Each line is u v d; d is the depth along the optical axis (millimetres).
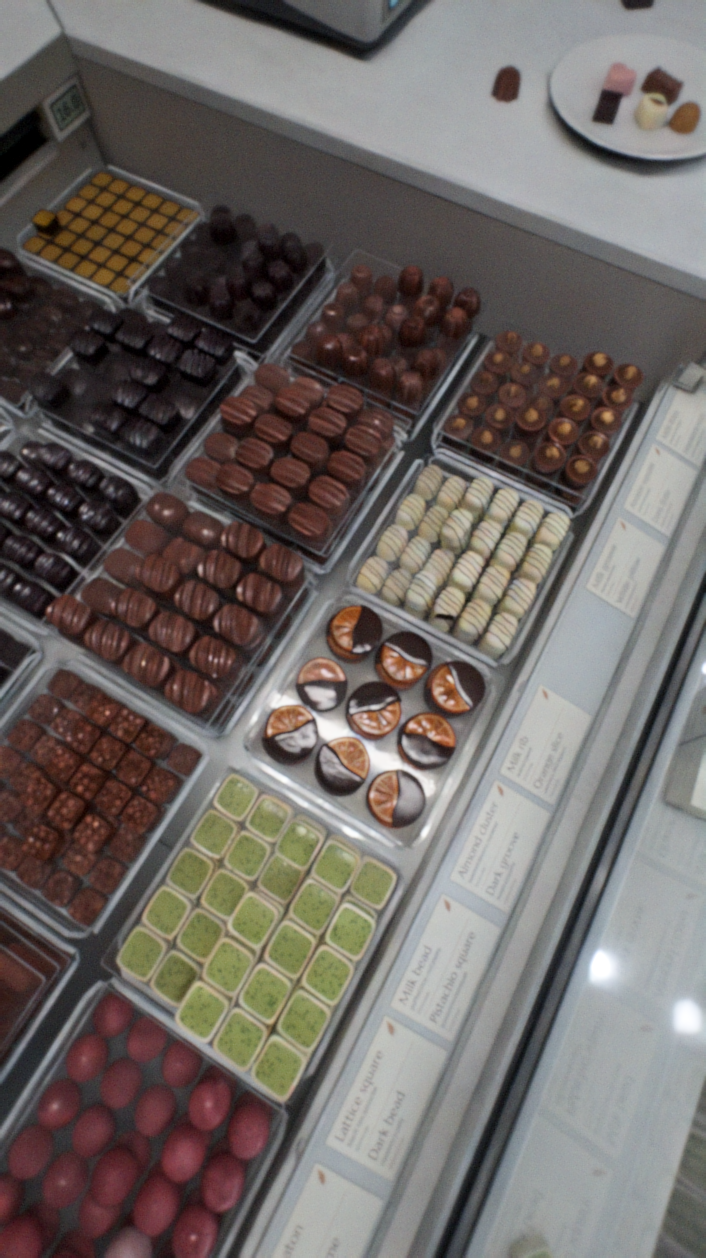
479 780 431
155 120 633
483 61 580
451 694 475
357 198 588
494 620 495
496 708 504
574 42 591
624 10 610
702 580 458
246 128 585
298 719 467
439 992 390
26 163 640
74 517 538
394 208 576
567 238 515
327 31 569
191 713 420
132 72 597
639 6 607
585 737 454
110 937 444
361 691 474
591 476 519
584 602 481
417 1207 356
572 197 514
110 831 443
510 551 516
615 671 470
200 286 579
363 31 553
